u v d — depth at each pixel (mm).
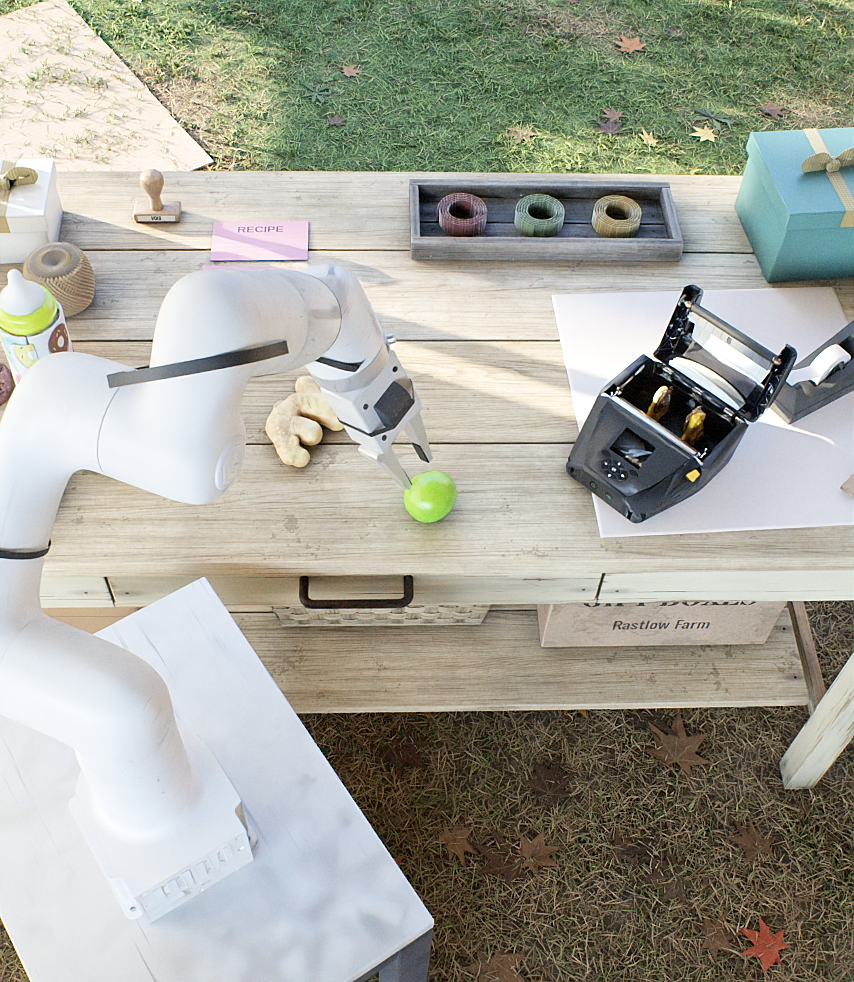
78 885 1020
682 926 1784
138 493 1303
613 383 1343
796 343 1474
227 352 782
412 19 3223
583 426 1333
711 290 1526
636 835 1866
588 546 1281
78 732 829
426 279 1521
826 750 1796
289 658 1815
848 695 1657
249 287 802
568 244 1527
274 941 998
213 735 1108
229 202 1598
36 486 840
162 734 865
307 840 1051
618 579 1378
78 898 1013
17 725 1107
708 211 1621
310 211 1592
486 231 1566
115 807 930
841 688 1683
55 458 830
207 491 813
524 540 1283
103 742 831
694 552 1281
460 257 1540
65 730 832
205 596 1199
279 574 1274
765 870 1838
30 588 873
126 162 2806
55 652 839
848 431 1391
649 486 1278
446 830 1859
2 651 839
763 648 1853
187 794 975
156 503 1296
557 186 1597
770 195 1489
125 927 1000
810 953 1764
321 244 1553
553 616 1762
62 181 1614
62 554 1252
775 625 1878
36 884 1019
